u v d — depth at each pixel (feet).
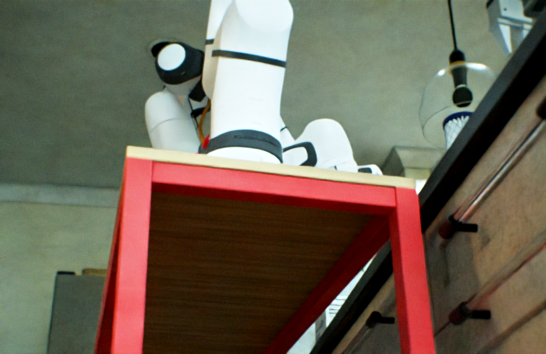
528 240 2.784
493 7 5.232
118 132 13.214
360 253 3.867
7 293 13.978
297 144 5.648
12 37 11.020
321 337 5.633
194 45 11.236
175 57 6.022
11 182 14.645
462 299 3.336
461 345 3.323
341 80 12.050
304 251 4.071
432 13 10.754
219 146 3.900
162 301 4.678
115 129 13.131
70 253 14.489
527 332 2.806
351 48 11.373
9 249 14.329
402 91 12.345
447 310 3.496
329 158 5.549
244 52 4.056
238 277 4.369
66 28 10.869
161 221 3.722
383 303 4.448
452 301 3.444
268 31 4.026
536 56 2.686
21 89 12.097
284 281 4.437
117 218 3.684
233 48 4.075
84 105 12.500
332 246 4.023
